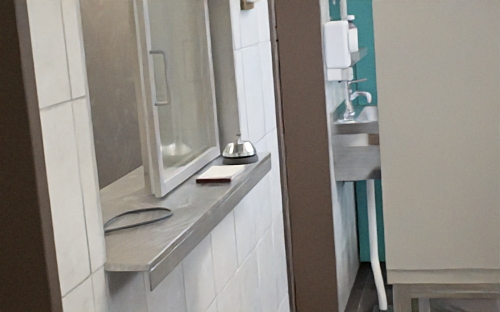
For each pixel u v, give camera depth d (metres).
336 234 3.716
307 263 3.605
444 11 1.653
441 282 1.756
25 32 1.066
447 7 1.651
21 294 1.116
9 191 1.093
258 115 2.347
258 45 2.377
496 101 1.663
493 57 1.649
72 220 1.205
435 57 1.672
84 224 1.243
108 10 3.615
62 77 1.190
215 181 1.832
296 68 3.466
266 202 2.406
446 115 1.688
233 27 2.117
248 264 2.182
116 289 1.348
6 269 1.114
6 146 1.082
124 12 3.601
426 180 1.719
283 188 2.601
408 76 1.690
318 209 3.552
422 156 1.712
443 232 1.730
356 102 4.284
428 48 1.672
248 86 2.247
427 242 1.741
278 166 2.582
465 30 1.651
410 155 1.717
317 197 3.544
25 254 1.104
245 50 2.229
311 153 3.516
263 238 2.358
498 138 1.674
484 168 1.690
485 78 1.659
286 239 2.628
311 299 3.630
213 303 1.864
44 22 1.144
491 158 1.684
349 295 4.042
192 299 1.722
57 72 1.176
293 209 3.576
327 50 3.544
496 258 1.717
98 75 3.677
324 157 3.507
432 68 1.677
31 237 1.098
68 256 1.189
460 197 1.711
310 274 3.611
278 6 3.437
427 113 1.695
